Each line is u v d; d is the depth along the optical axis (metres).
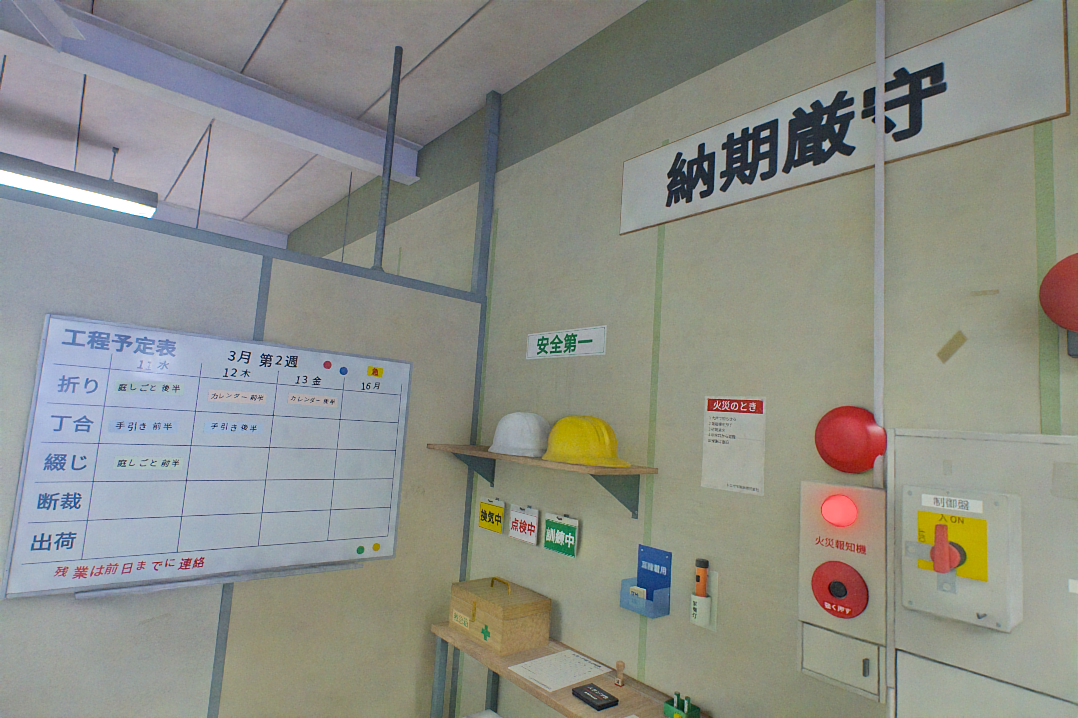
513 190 2.469
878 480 1.240
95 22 2.297
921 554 0.796
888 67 1.345
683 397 1.680
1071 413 1.040
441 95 2.668
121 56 2.370
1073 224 1.069
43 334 1.555
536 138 2.387
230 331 1.869
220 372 1.827
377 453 2.150
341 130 2.953
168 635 1.729
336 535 2.041
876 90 1.342
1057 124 1.104
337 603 2.054
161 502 1.714
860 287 1.342
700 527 1.586
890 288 1.293
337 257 4.001
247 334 1.901
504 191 2.520
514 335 2.339
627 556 1.766
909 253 1.272
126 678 1.660
